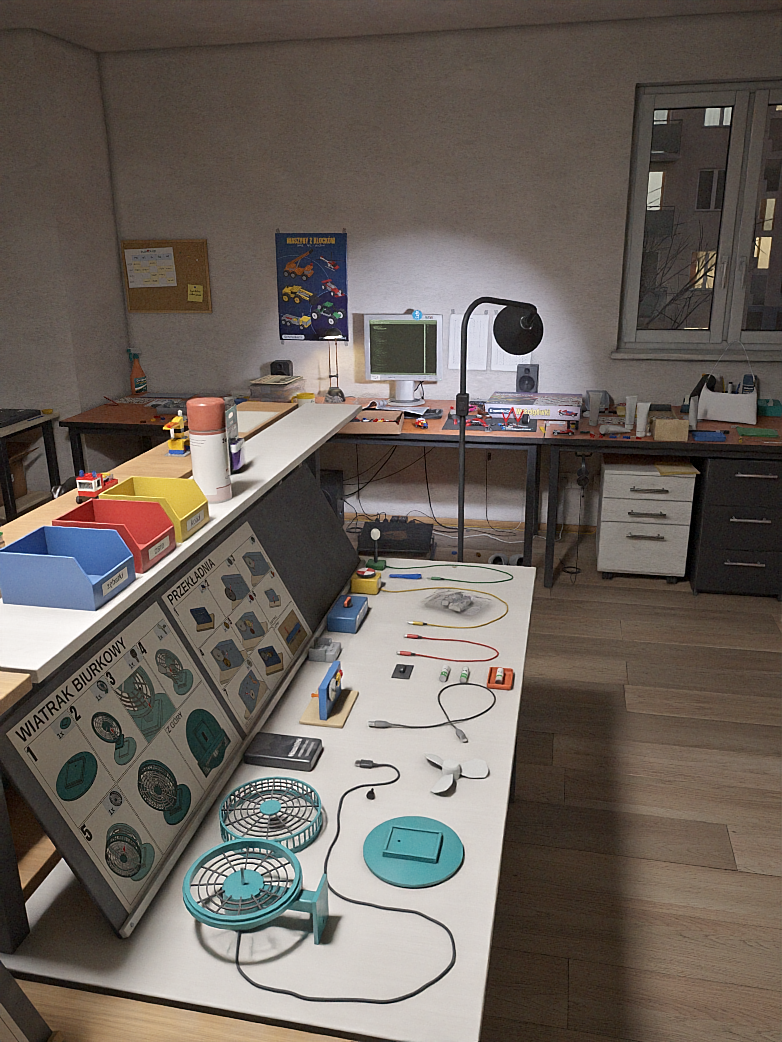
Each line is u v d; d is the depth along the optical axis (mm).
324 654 1836
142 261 4837
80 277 4490
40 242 4307
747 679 3216
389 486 4971
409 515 5003
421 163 4370
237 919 1063
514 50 4118
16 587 1070
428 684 1747
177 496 1379
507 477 4805
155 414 4428
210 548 1704
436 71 4219
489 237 4416
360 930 1133
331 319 4725
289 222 4606
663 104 4149
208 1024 1002
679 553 3966
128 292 4915
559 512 4807
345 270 4622
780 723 2928
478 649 1890
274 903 1102
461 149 4309
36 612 1056
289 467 1724
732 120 4132
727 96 4082
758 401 4274
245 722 1565
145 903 1166
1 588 1076
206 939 1123
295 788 1425
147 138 4621
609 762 2728
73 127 4355
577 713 3007
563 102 4145
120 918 1130
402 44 4212
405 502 4982
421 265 4532
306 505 2200
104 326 4747
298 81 4368
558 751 2789
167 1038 985
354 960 1087
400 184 4424
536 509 4721
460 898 1185
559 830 2422
